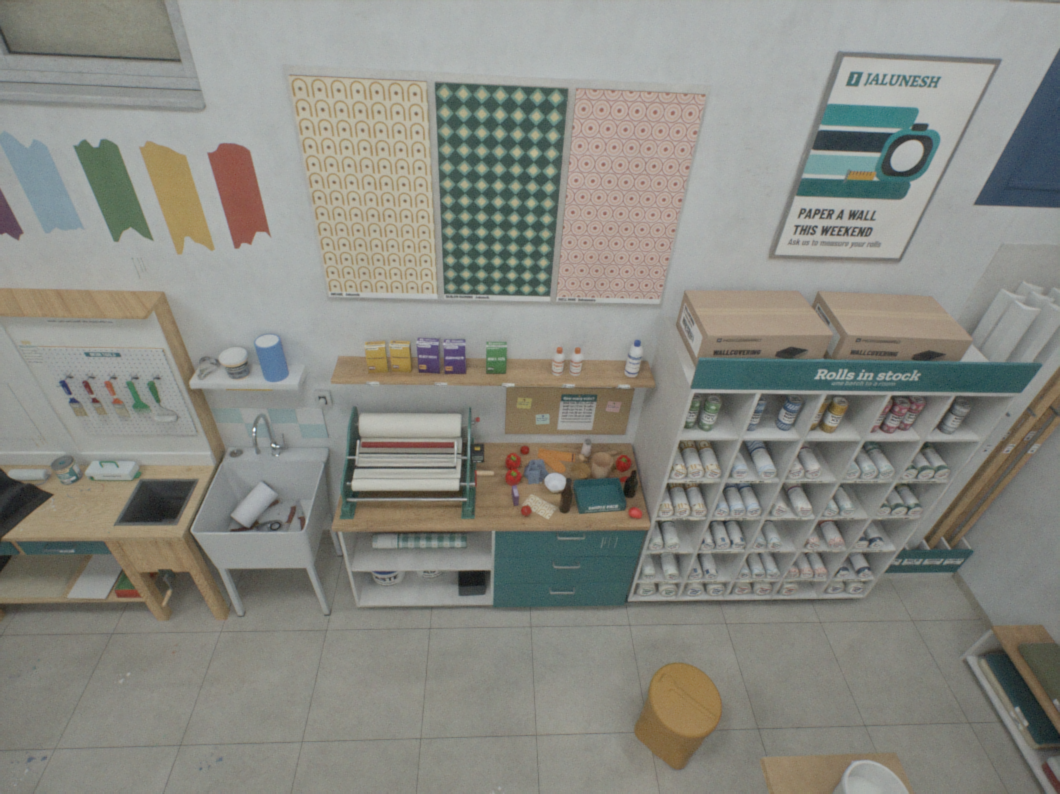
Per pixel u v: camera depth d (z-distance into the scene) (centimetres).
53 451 323.7
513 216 260.9
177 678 330.7
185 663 337.0
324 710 322.4
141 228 259.9
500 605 362.3
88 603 360.3
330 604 368.2
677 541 335.2
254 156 242.6
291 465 341.6
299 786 295.5
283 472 344.5
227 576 332.3
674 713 292.7
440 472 308.4
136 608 359.6
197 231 261.9
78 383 293.2
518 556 330.3
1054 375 311.2
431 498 307.5
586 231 267.0
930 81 234.5
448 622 363.6
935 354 269.1
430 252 270.1
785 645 364.1
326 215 256.8
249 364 308.9
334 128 234.2
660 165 249.4
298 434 341.8
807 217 269.2
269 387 300.1
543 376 304.9
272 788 294.2
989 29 224.9
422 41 219.0
